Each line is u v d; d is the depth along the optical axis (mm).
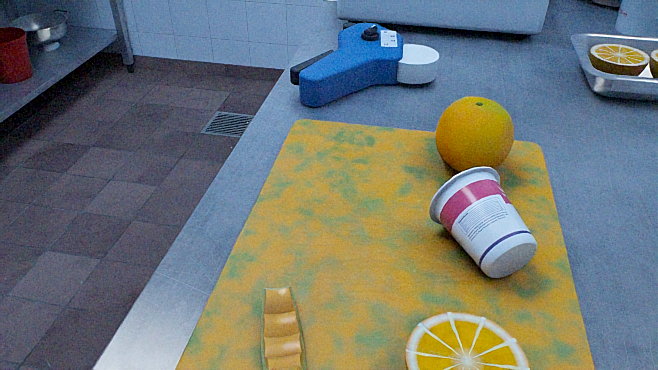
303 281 426
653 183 555
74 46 2559
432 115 667
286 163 558
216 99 2607
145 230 1839
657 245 480
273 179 536
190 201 1969
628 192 543
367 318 397
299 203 505
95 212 1914
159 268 453
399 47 732
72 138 2311
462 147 504
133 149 2245
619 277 448
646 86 672
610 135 631
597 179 560
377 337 383
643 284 442
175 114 2486
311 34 880
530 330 389
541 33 891
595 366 379
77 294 1607
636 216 512
